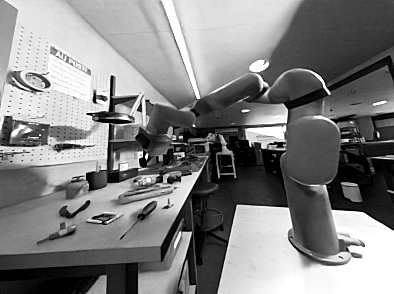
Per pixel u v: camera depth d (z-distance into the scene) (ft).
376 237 1.127
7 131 1.477
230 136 18.340
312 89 1.081
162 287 1.450
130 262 0.706
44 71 1.872
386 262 0.900
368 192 6.519
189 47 3.585
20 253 0.723
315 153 0.864
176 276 1.564
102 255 0.713
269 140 18.973
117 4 2.431
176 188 1.603
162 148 1.548
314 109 1.111
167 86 5.753
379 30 3.400
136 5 2.468
